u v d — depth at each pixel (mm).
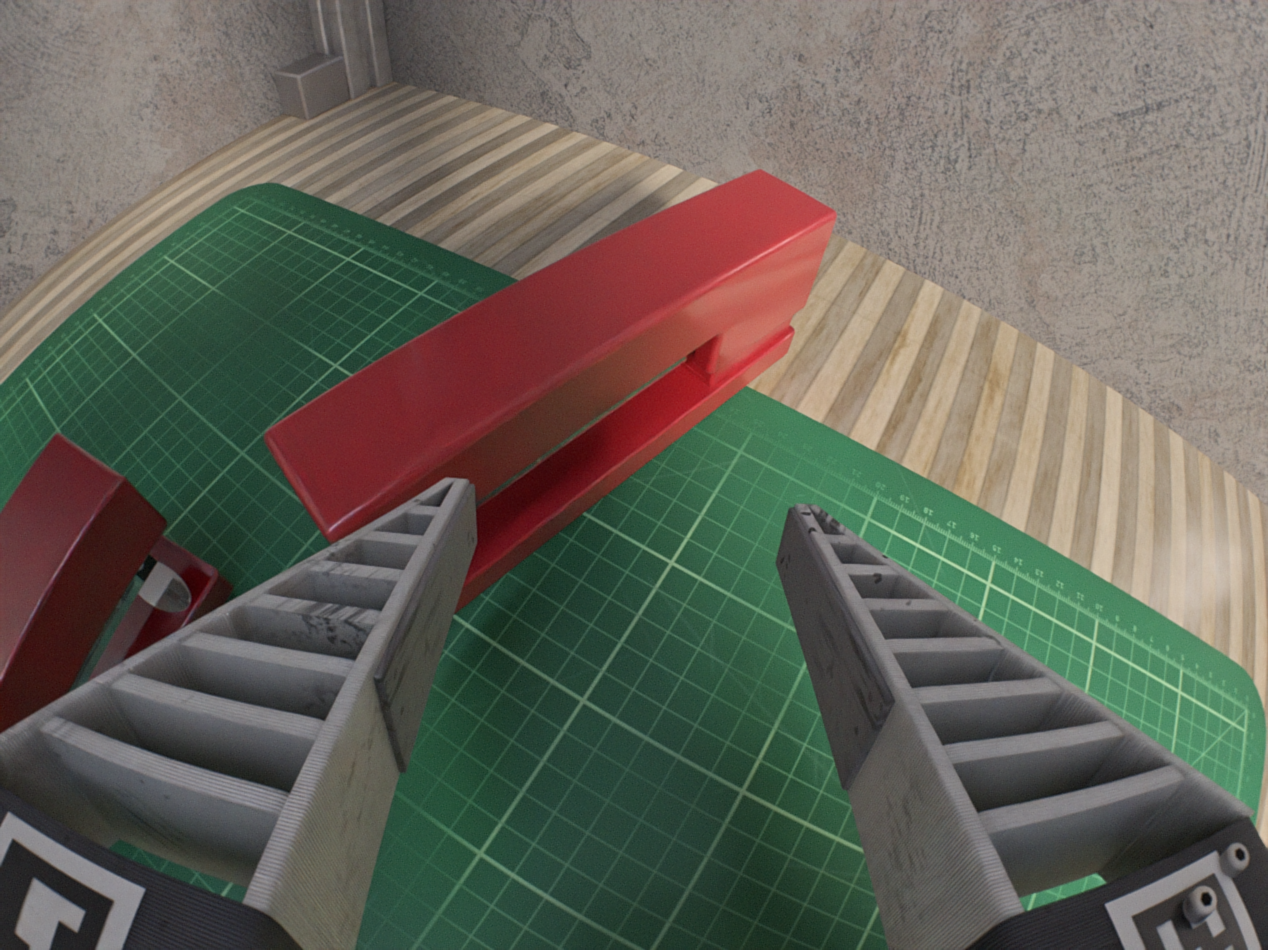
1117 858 51
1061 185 214
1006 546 198
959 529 201
